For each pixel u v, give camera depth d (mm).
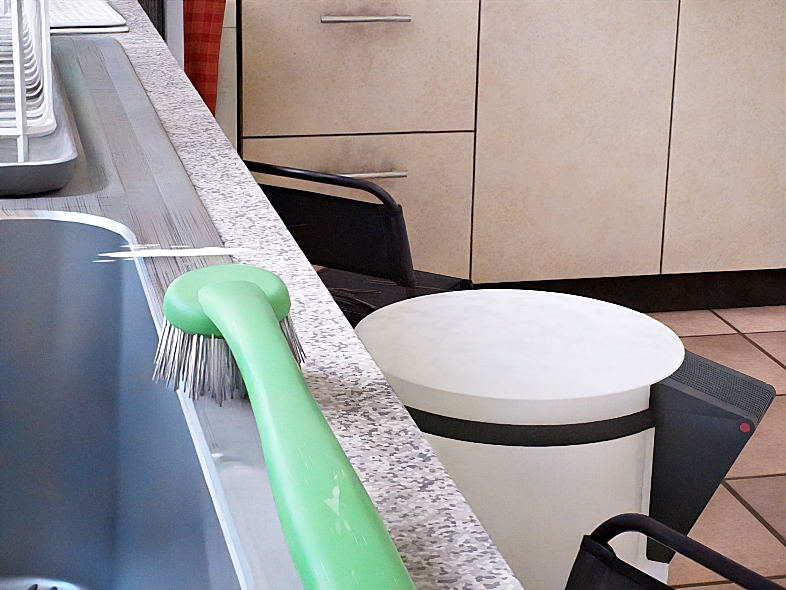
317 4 3170
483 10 3246
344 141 3260
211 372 574
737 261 3528
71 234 796
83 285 799
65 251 799
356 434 554
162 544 625
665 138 3410
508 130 3329
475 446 1468
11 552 833
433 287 2611
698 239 3492
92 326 800
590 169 3392
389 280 2642
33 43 1018
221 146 942
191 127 987
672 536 1300
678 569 2471
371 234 2392
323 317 666
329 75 3215
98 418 806
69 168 843
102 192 832
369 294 2579
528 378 1473
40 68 915
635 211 3442
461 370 1488
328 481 455
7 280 801
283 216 2459
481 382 1468
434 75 3262
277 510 458
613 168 3403
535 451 1463
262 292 565
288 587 447
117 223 781
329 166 3268
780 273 3637
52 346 810
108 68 1142
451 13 3234
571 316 1626
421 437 553
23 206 804
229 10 3127
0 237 796
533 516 1481
